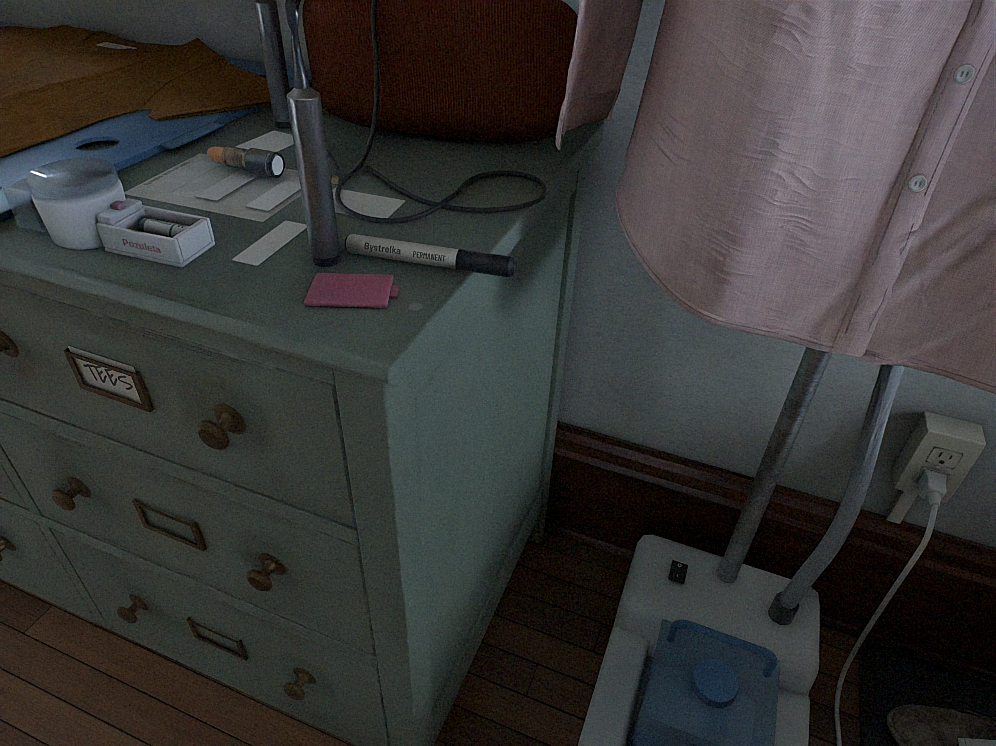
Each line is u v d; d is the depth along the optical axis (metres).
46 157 0.663
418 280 0.521
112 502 0.752
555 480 1.248
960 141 0.441
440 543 0.718
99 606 0.977
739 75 0.444
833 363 0.930
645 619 0.977
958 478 0.914
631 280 0.974
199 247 0.536
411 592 0.643
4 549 0.991
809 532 1.087
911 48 0.414
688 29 0.469
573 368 1.107
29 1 1.095
